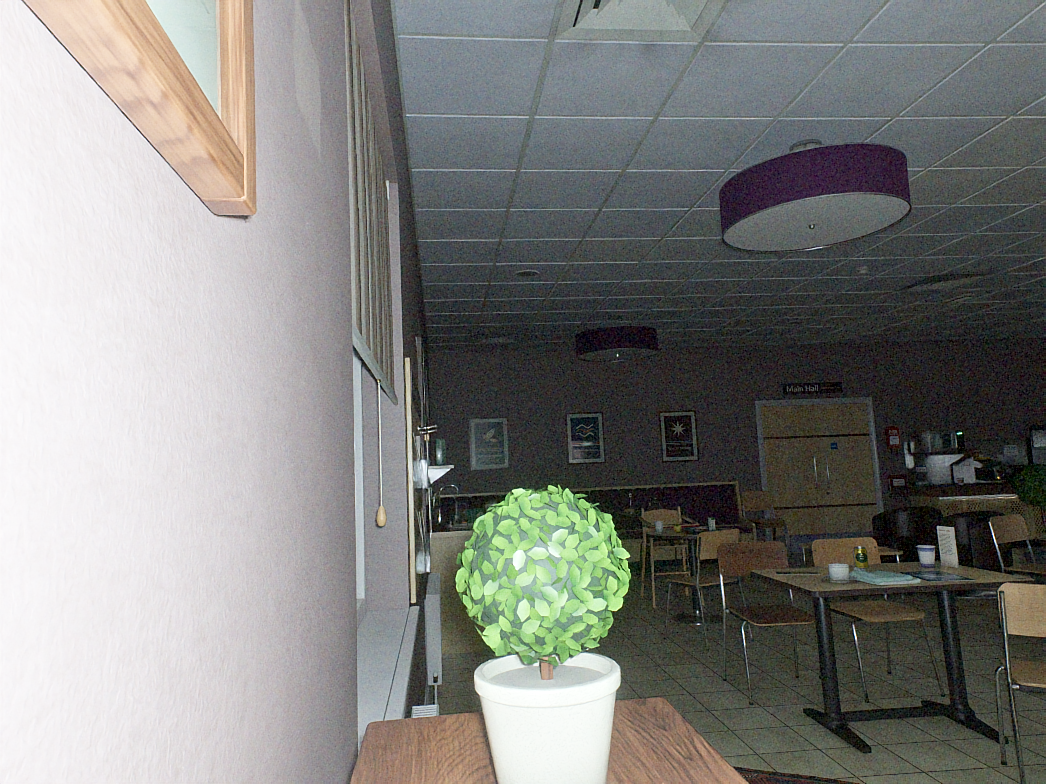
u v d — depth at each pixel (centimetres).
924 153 404.7
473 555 50.1
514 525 49.9
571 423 1007.5
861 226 388.1
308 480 65.7
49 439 22.7
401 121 315.1
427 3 255.7
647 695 426.4
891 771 316.4
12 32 21.7
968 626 569.3
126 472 28.0
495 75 302.8
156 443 31.0
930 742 346.4
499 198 438.0
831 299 766.0
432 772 57.3
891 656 491.6
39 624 22.0
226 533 40.5
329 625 75.5
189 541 34.7
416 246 509.8
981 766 319.8
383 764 59.4
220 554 39.4
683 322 854.3
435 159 380.2
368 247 167.2
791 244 414.0
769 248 419.7
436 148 367.5
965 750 336.7
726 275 645.9
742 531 955.8
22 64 22.2
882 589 336.1
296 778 57.8
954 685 368.2
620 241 533.1
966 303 822.3
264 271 51.4
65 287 24.0
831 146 339.1
